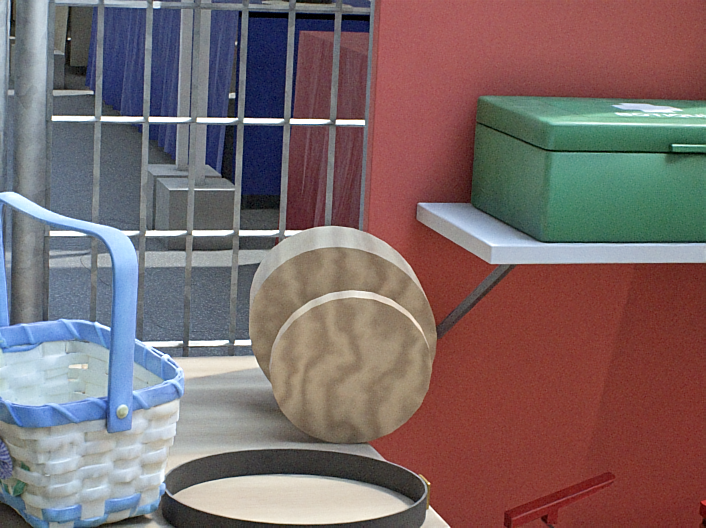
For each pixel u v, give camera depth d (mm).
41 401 1519
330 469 1566
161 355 1452
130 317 1340
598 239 1745
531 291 1973
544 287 1976
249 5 1958
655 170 1746
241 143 1985
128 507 1410
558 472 2027
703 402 2059
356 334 1622
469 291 1954
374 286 1693
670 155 1747
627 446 2044
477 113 1889
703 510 1975
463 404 1979
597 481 1929
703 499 2085
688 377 2047
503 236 1756
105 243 1325
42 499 1370
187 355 2017
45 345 1517
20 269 1937
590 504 2046
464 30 1892
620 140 1730
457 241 1799
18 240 1931
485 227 1797
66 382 1527
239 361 1922
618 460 2045
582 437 2026
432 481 1988
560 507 1914
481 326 1966
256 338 1702
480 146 1881
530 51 1916
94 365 1520
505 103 1832
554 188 1722
